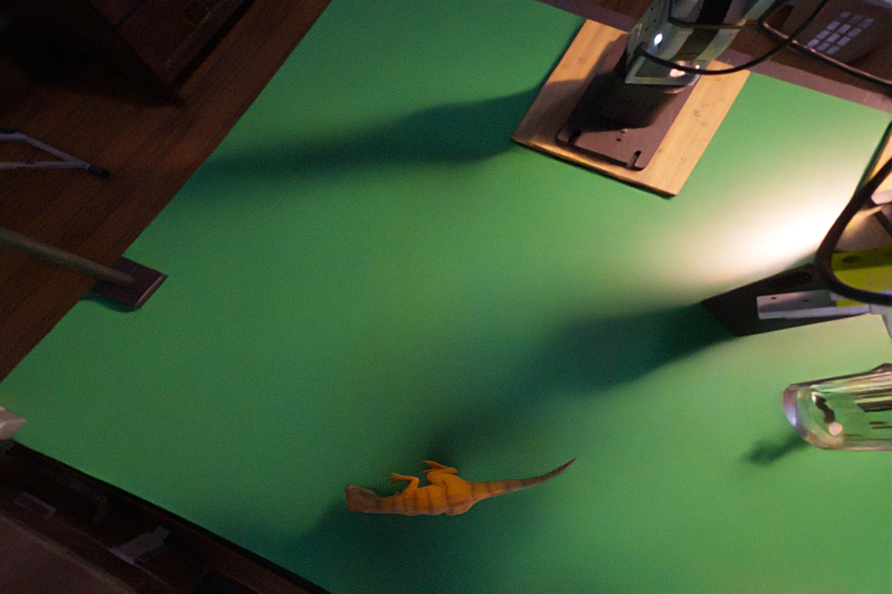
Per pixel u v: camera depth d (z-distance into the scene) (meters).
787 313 0.281
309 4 1.708
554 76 0.636
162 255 0.577
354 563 0.488
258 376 0.538
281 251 0.580
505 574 0.485
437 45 0.660
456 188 0.604
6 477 0.746
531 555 0.490
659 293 0.565
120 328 0.553
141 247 0.580
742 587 0.485
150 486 0.508
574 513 0.500
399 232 0.587
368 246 0.582
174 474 0.511
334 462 0.513
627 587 0.483
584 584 0.484
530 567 0.487
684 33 0.454
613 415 0.527
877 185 0.218
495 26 0.667
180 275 0.571
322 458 0.514
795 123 0.625
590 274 0.572
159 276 0.558
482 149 0.618
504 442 0.518
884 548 0.495
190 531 0.800
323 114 0.631
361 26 0.667
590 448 0.517
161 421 0.525
